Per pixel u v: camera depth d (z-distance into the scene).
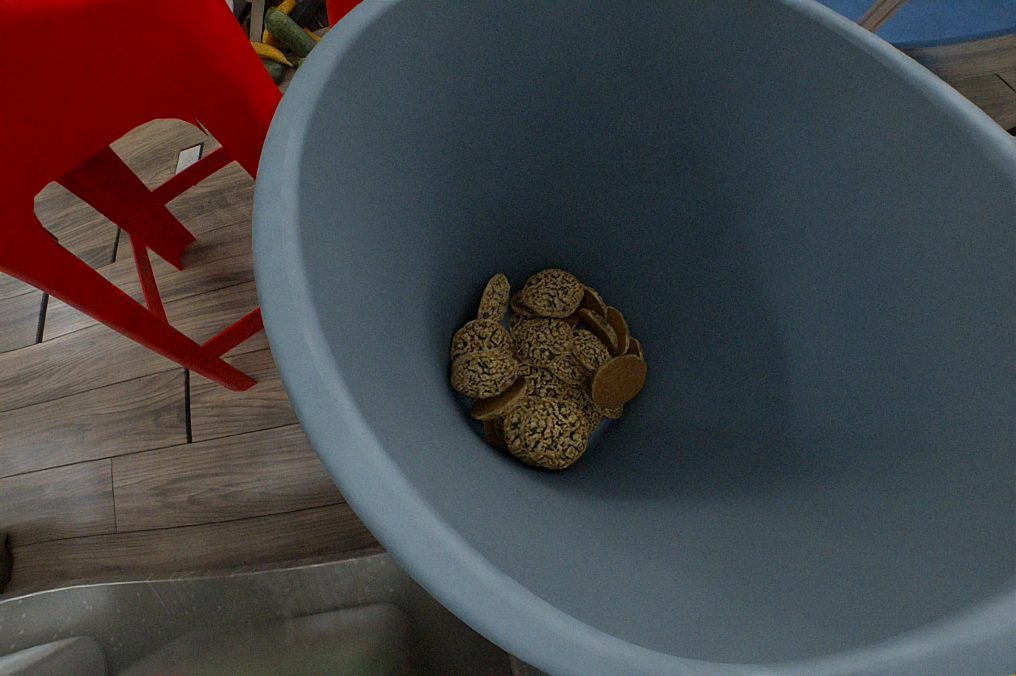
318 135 0.113
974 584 0.085
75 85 0.138
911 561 0.100
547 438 0.394
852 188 0.191
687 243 0.350
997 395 0.119
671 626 0.095
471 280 0.436
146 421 0.495
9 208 0.157
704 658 0.078
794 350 0.257
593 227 0.406
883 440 0.157
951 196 0.143
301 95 0.105
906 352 0.165
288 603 0.308
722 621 0.101
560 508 0.235
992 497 0.102
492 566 0.079
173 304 0.541
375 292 0.172
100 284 0.237
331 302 0.107
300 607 0.308
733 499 0.216
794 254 0.252
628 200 0.353
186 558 0.454
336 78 0.116
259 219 0.093
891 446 0.150
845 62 0.155
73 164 0.162
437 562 0.076
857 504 0.143
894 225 0.172
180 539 0.459
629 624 0.089
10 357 0.499
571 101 0.253
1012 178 0.128
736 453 0.262
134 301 0.275
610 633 0.079
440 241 0.302
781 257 0.265
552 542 0.142
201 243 0.569
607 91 0.246
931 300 0.154
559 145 0.296
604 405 0.468
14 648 0.271
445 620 0.314
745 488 0.219
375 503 0.078
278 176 0.097
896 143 0.157
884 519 0.124
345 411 0.083
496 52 0.193
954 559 0.093
